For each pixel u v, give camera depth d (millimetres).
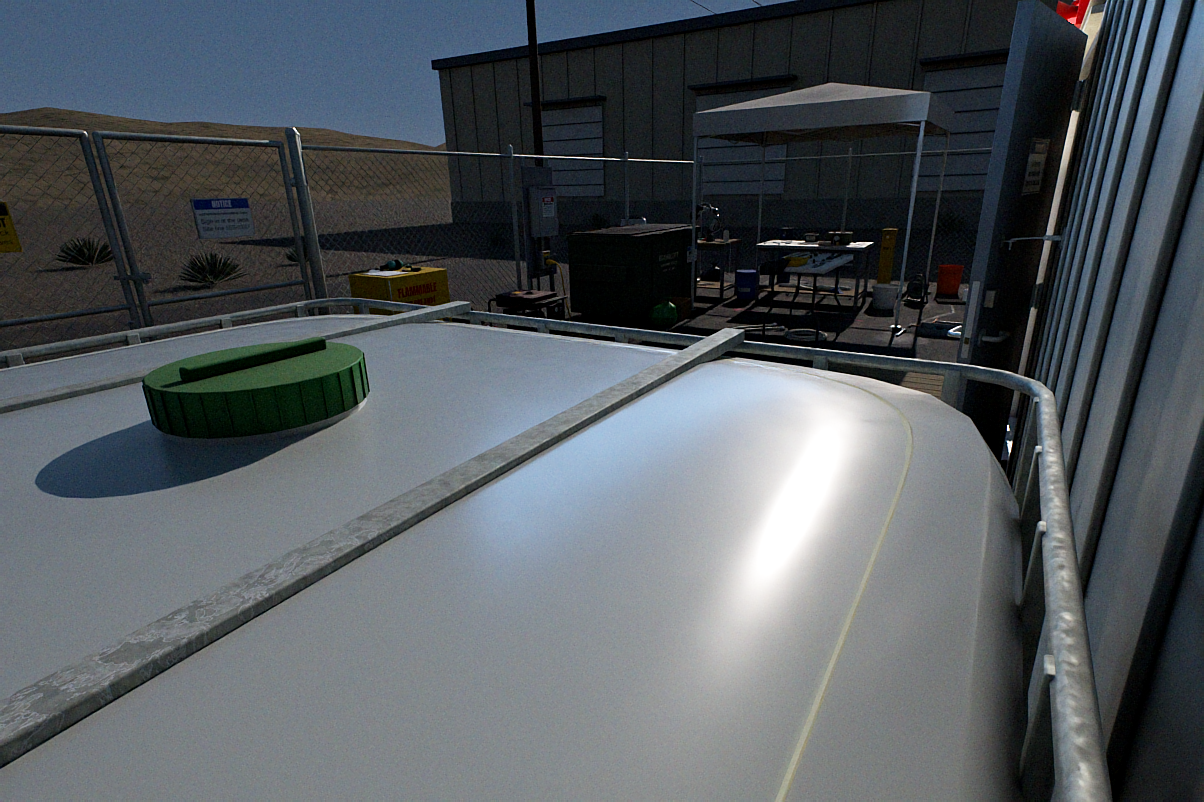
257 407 476
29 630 294
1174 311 602
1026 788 289
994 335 2335
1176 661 440
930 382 4986
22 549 359
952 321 7047
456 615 297
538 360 723
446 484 408
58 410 583
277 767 223
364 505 397
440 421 532
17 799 215
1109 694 592
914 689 272
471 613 298
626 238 6899
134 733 238
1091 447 899
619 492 411
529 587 316
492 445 484
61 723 240
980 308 2120
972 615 322
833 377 689
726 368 689
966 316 2147
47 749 233
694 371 674
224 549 352
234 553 348
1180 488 448
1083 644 281
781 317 7469
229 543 358
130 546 358
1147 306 663
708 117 7236
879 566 350
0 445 505
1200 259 552
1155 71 976
